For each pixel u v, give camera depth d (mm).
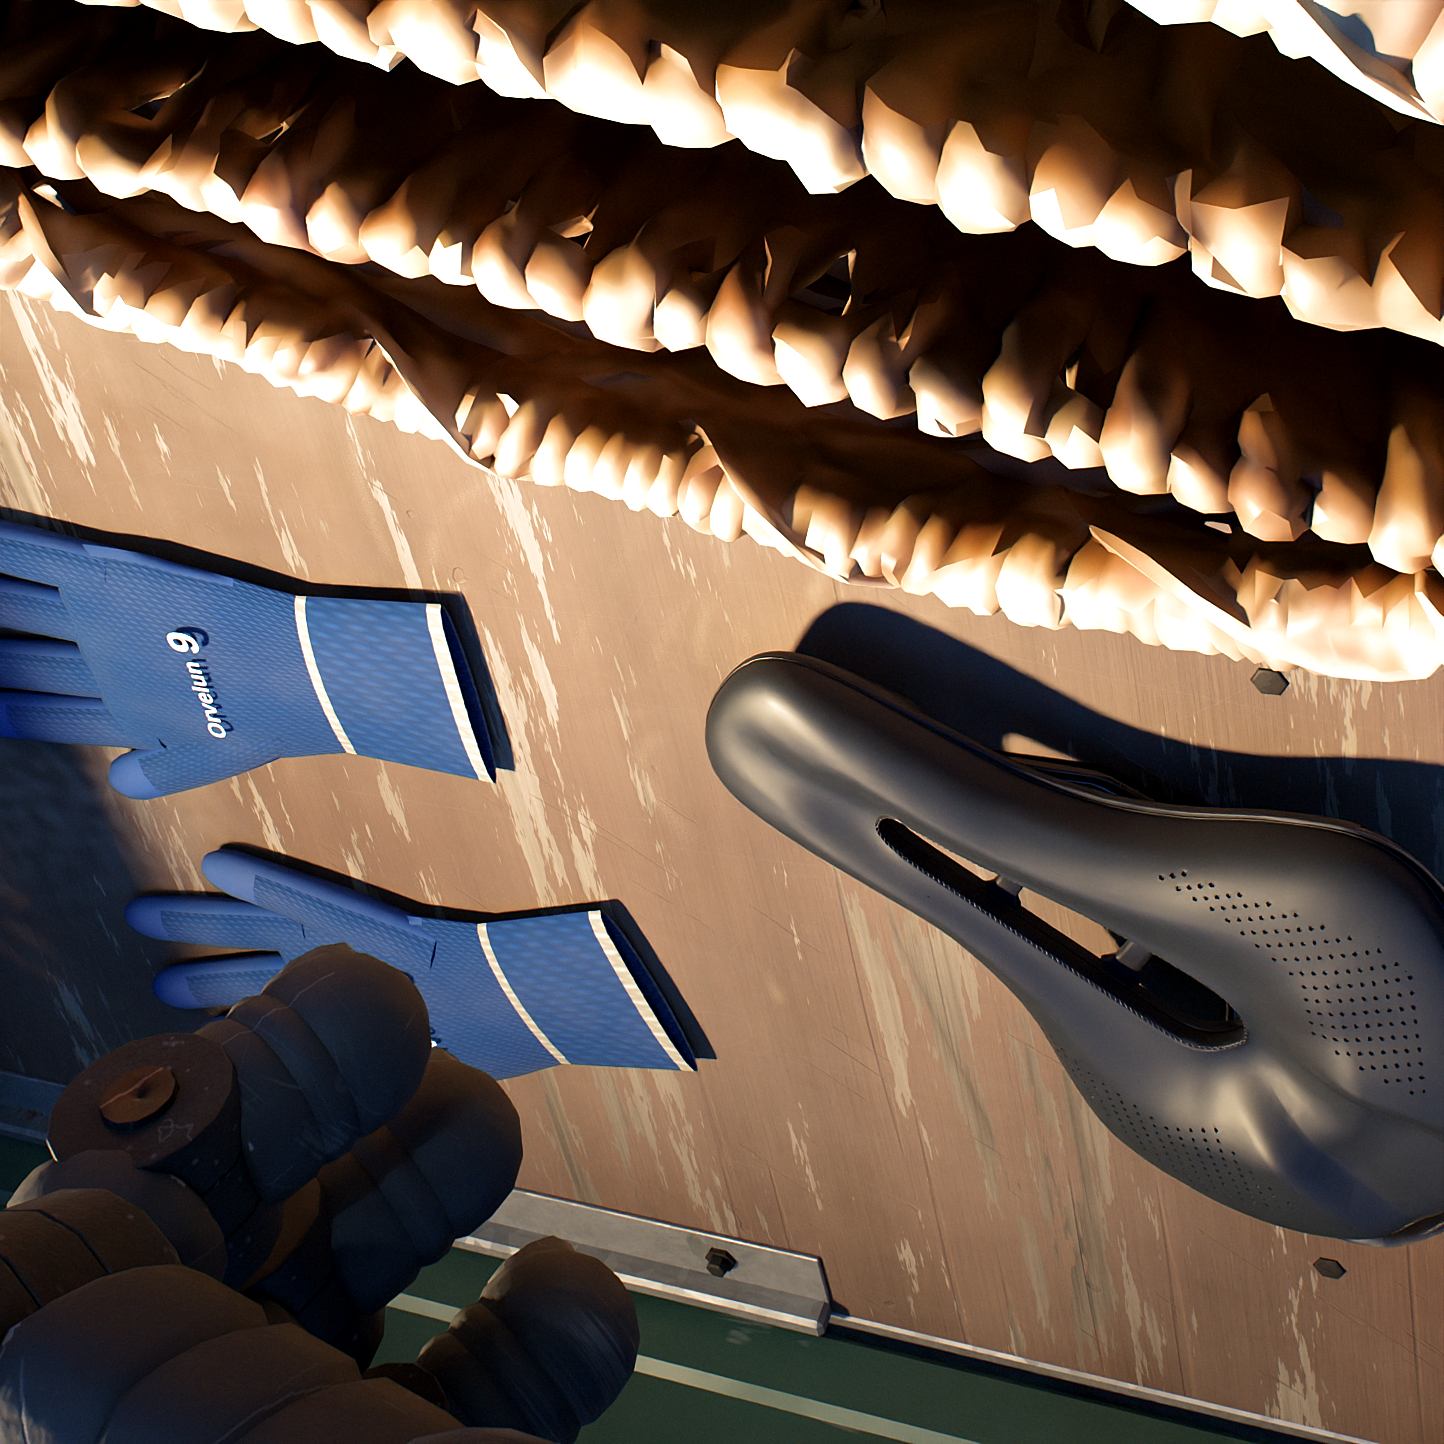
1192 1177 632
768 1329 833
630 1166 830
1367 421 384
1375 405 387
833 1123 769
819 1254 813
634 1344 161
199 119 438
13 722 807
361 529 700
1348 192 297
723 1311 835
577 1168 844
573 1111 825
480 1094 160
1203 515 455
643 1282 848
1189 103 319
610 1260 858
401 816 771
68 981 915
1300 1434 760
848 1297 821
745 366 398
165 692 755
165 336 491
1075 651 615
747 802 639
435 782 753
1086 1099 646
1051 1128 726
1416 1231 607
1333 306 289
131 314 489
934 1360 813
